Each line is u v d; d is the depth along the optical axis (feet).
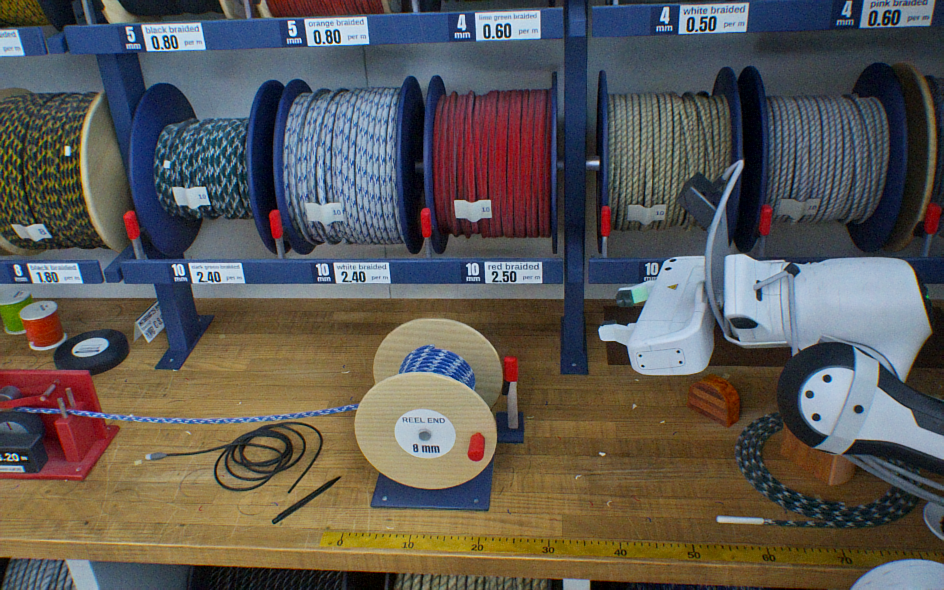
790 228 5.683
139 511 4.464
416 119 5.148
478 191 4.692
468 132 4.668
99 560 4.348
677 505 4.284
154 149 5.033
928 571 2.137
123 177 5.240
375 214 4.802
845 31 5.068
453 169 4.670
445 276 4.681
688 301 3.131
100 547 4.302
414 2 4.111
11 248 5.244
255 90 5.608
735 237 5.109
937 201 4.466
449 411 4.142
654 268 4.530
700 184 2.926
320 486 4.551
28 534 4.364
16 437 4.707
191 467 4.744
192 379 5.488
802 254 5.761
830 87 5.229
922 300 2.723
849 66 5.159
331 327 5.943
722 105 4.662
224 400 5.271
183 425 5.077
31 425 4.753
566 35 4.534
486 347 4.527
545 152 4.620
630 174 4.608
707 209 2.892
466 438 4.209
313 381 5.393
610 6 4.000
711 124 4.599
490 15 4.067
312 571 5.539
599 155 4.937
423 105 5.364
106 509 4.491
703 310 2.974
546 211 4.730
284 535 4.258
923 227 4.357
